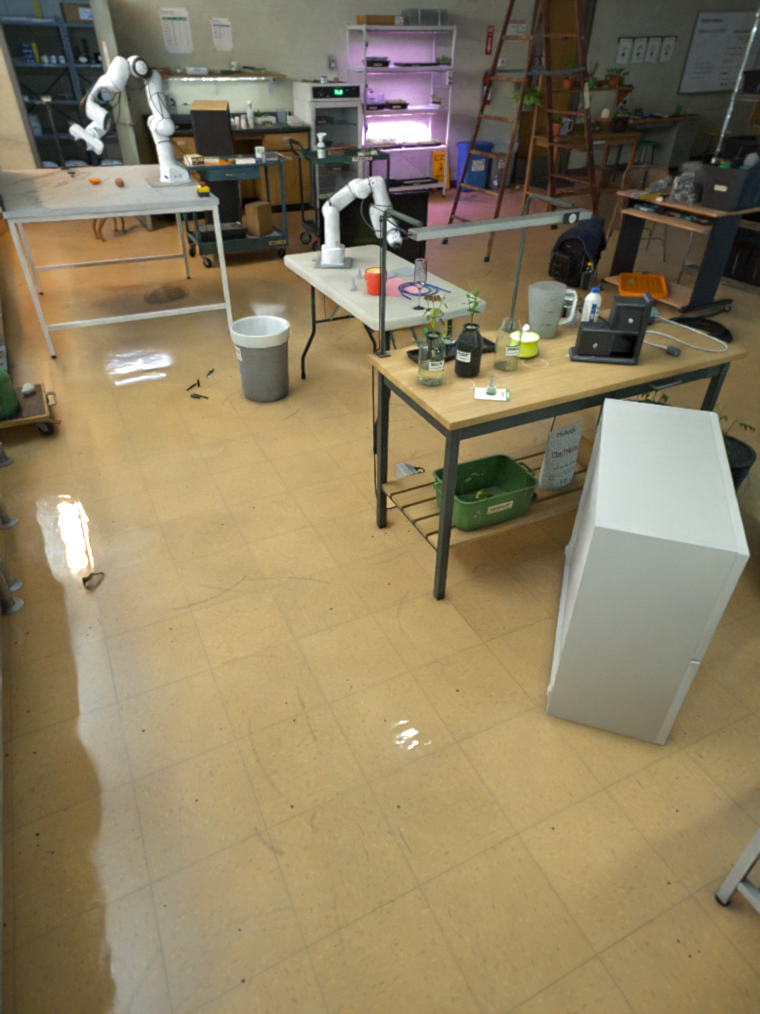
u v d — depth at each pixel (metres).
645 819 1.800
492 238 6.261
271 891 1.642
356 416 3.718
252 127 7.413
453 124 8.998
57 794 1.851
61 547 2.739
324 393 3.960
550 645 2.306
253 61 7.595
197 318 5.009
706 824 1.793
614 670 1.875
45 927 1.584
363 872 1.679
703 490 1.756
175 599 2.486
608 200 8.708
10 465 3.261
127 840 1.745
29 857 1.714
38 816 1.800
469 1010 1.452
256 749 1.962
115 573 2.607
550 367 2.326
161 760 1.933
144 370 4.212
